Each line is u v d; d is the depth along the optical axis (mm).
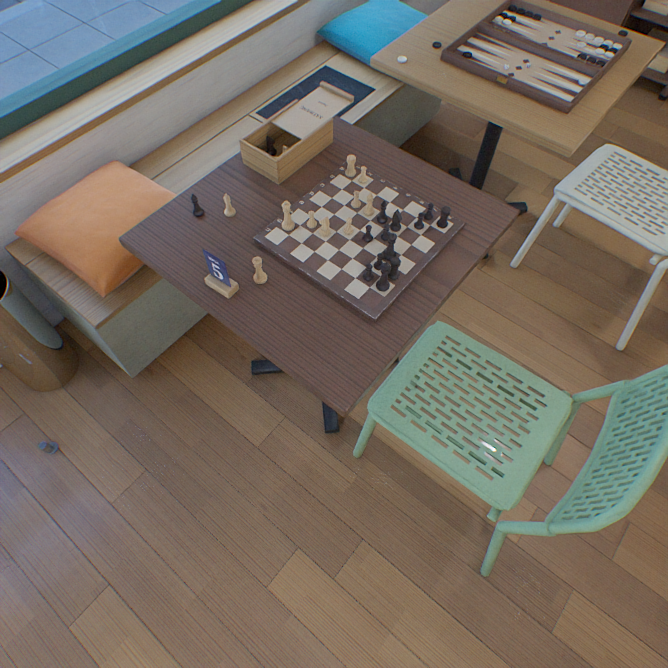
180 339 1893
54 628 1395
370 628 1397
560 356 1857
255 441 1682
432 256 1123
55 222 1476
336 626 1399
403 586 1453
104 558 1490
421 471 1630
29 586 1451
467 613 1417
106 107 1593
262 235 1155
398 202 1212
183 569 1475
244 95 2010
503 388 1305
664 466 1640
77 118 1563
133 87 1650
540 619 1410
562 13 1714
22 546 1507
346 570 1475
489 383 1308
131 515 1555
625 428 1062
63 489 1597
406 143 2499
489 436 1231
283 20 1984
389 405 1271
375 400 1287
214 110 1958
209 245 1157
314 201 1214
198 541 1516
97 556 1493
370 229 1115
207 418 1725
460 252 1147
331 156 1321
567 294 2008
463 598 1437
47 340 1627
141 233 1176
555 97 1410
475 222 1197
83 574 1467
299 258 1119
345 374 981
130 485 1606
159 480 1613
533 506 1572
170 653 1367
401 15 2087
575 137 1365
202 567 1478
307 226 1170
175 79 1719
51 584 1453
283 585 1453
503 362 1337
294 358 1000
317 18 2129
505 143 2500
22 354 1565
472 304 1981
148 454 1658
